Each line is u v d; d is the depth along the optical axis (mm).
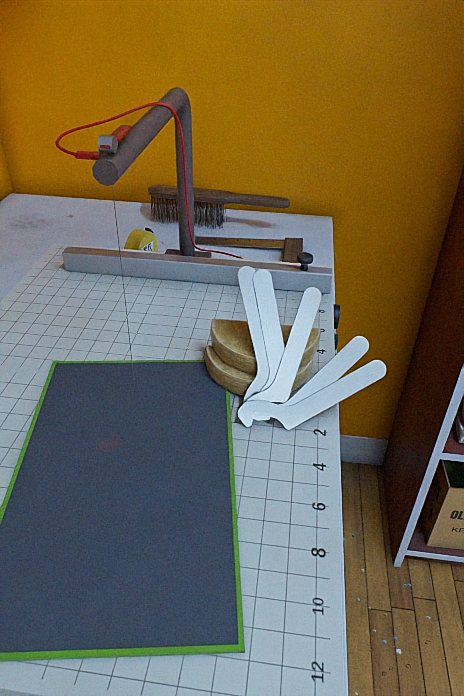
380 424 1700
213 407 643
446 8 1051
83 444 592
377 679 1274
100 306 820
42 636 429
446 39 1080
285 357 629
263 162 1271
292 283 860
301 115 1199
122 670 414
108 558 484
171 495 540
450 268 1235
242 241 1163
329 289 857
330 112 1188
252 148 1255
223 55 1150
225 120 1227
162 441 598
